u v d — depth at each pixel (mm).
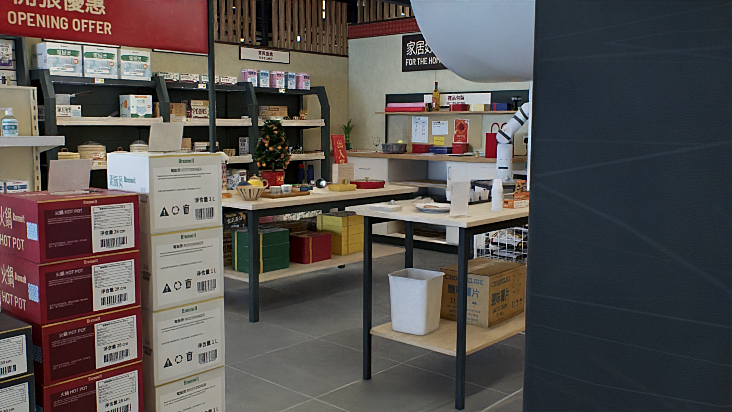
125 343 2078
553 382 133
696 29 111
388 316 4332
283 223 5058
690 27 112
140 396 2127
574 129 126
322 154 7214
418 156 6541
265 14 7049
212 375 2344
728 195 110
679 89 114
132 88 5986
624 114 120
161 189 2141
